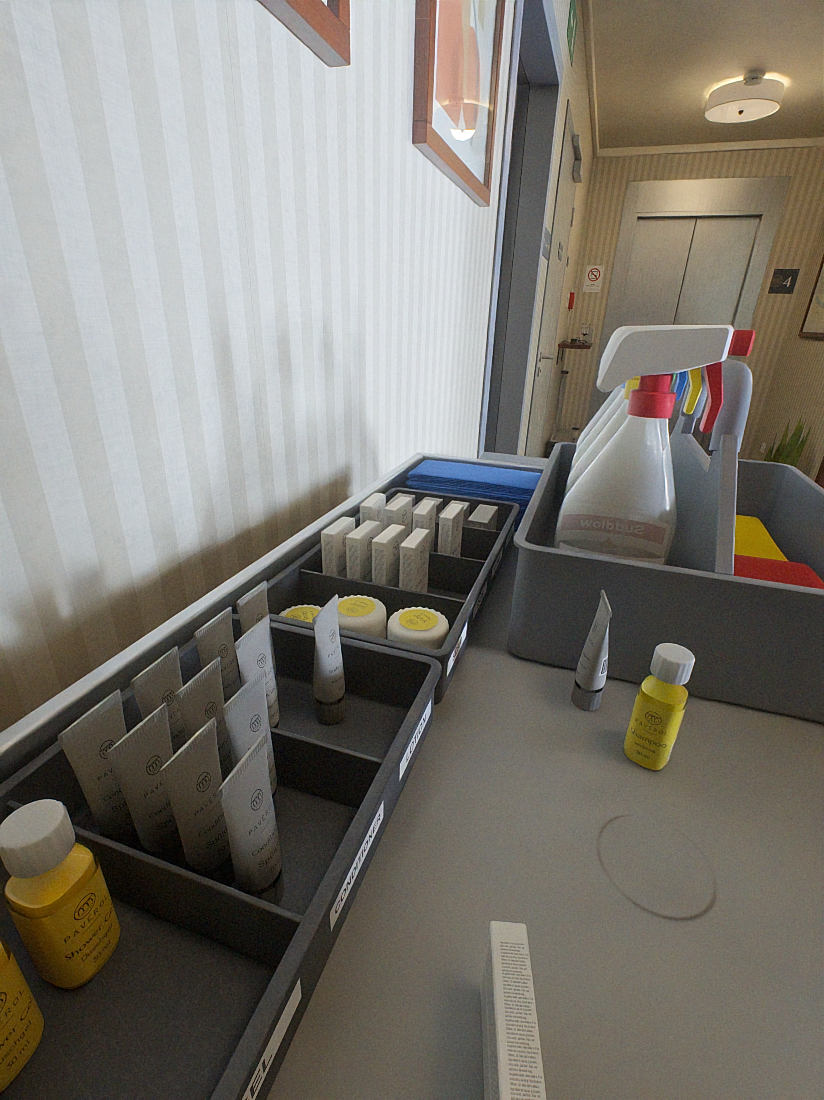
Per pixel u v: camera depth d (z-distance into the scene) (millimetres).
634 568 371
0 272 298
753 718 382
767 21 2452
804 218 4093
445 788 316
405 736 285
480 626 484
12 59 287
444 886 261
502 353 2480
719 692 391
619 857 279
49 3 300
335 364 693
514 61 1305
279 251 540
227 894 211
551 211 2447
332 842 276
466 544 602
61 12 307
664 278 4589
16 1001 182
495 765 333
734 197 4169
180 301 427
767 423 4547
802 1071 200
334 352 686
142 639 340
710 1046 206
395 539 483
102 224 352
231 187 460
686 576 361
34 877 201
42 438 337
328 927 220
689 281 4541
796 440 3564
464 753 342
